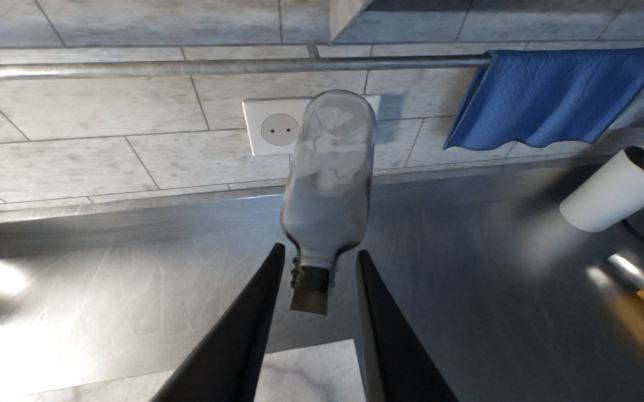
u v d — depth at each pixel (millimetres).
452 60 267
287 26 264
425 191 488
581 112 355
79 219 387
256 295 90
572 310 424
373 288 98
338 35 241
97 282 410
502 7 286
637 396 356
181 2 235
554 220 538
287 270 439
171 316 385
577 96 321
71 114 293
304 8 255
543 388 355
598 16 313
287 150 376
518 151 485
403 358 73
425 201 515
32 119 290
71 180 361
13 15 222
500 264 468
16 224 373
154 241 459
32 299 389
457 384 353
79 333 365
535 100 315
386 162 445
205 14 245
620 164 442
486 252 482
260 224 477
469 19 290
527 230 518
